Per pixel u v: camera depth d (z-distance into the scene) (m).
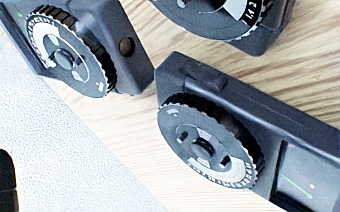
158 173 0.385
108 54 0.269
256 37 0.192
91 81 0.286
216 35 0.192
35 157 0.397
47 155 0.401
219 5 0.179
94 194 0.413
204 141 0.253
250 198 0.321
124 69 0.272
